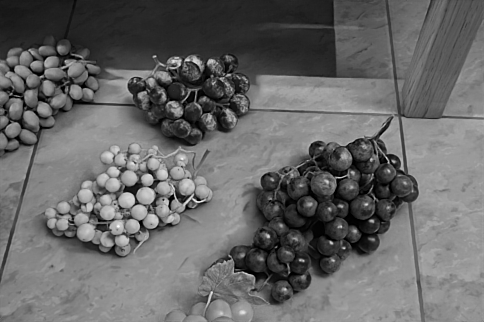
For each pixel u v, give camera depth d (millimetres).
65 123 783
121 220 661
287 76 826
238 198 725
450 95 753
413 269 678
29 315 648
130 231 647
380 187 670
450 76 724
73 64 766
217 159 755
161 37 863
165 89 768
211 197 715
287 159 755
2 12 888
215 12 890
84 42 858
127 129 778
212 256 686
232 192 730
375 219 660
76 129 778
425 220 711
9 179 738
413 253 689
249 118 788
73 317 647
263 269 646
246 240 696
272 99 805
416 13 891
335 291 664
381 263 682
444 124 785
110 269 677
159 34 866
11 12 888
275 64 838
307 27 875
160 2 901
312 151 721
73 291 663
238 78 787
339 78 825
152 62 838
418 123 785
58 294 661
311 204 636
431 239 698
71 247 691
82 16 885
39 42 857
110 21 880
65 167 747
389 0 905
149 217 661
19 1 900
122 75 826
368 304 657
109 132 775
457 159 756
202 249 690
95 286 666
